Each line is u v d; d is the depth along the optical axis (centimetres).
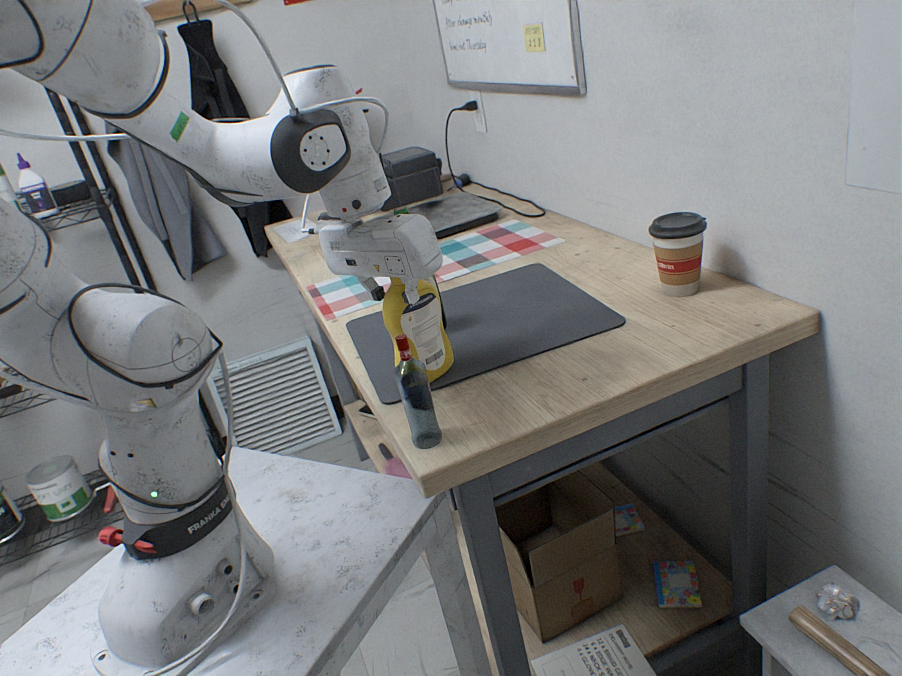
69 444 239.3
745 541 120.2
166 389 61.7
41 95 200.9
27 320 63.3
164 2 202.8
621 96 125.8
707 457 139.9
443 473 83.2
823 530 114.3
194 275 235.0
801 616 96.8
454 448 85.7
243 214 226.3
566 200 158.9
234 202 83.4
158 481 70.8
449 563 94.0
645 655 127.5
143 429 66.6
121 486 71.1
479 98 184.0
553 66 142.2
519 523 156.6
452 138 214.6
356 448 243.9
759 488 115.3
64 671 75.4
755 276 109.0
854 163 68.5
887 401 93.2
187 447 71.9
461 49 182.6
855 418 99.6
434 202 184.4
